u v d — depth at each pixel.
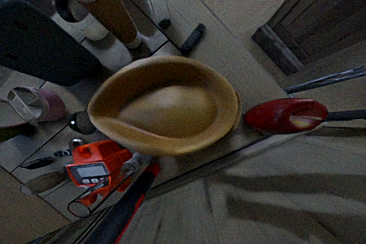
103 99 0.075
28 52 0.106
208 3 0.756
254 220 0.372
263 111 0.106
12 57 0.101
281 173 0.477
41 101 0.175
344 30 0.465
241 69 0.150
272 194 0.417
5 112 0.182
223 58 0.150
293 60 0.686
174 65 0.062
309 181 0.391
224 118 0.074
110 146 0.180
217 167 0.746
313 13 0.493
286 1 0.522
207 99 0.077
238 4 0.734
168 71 0.067
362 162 0.358
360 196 0.293
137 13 0.152
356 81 0.742
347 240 0.244
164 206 0.706
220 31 0.143
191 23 0.145
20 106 0.188
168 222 0.567
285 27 0.604
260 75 0.148
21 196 0.288
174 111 0.069
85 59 0.147
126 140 0.075
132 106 0.082
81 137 0.218
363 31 0.429
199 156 0.191
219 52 0.149
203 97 0.075
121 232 0.087
